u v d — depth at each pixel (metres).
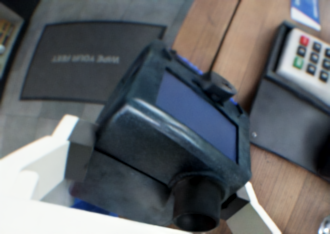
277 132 0.238
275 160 0.262
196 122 0.069
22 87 0.780
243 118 0.100
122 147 0.062
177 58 0.071
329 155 0.234
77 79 0.842
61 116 0.923
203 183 0.075
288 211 0.292
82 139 0.054
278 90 0.215
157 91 0.056
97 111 0.949
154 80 0.057
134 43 0.799
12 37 0.543
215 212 0.073
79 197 0.093
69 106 0.907
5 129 0.870
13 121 0.863
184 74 0.071
